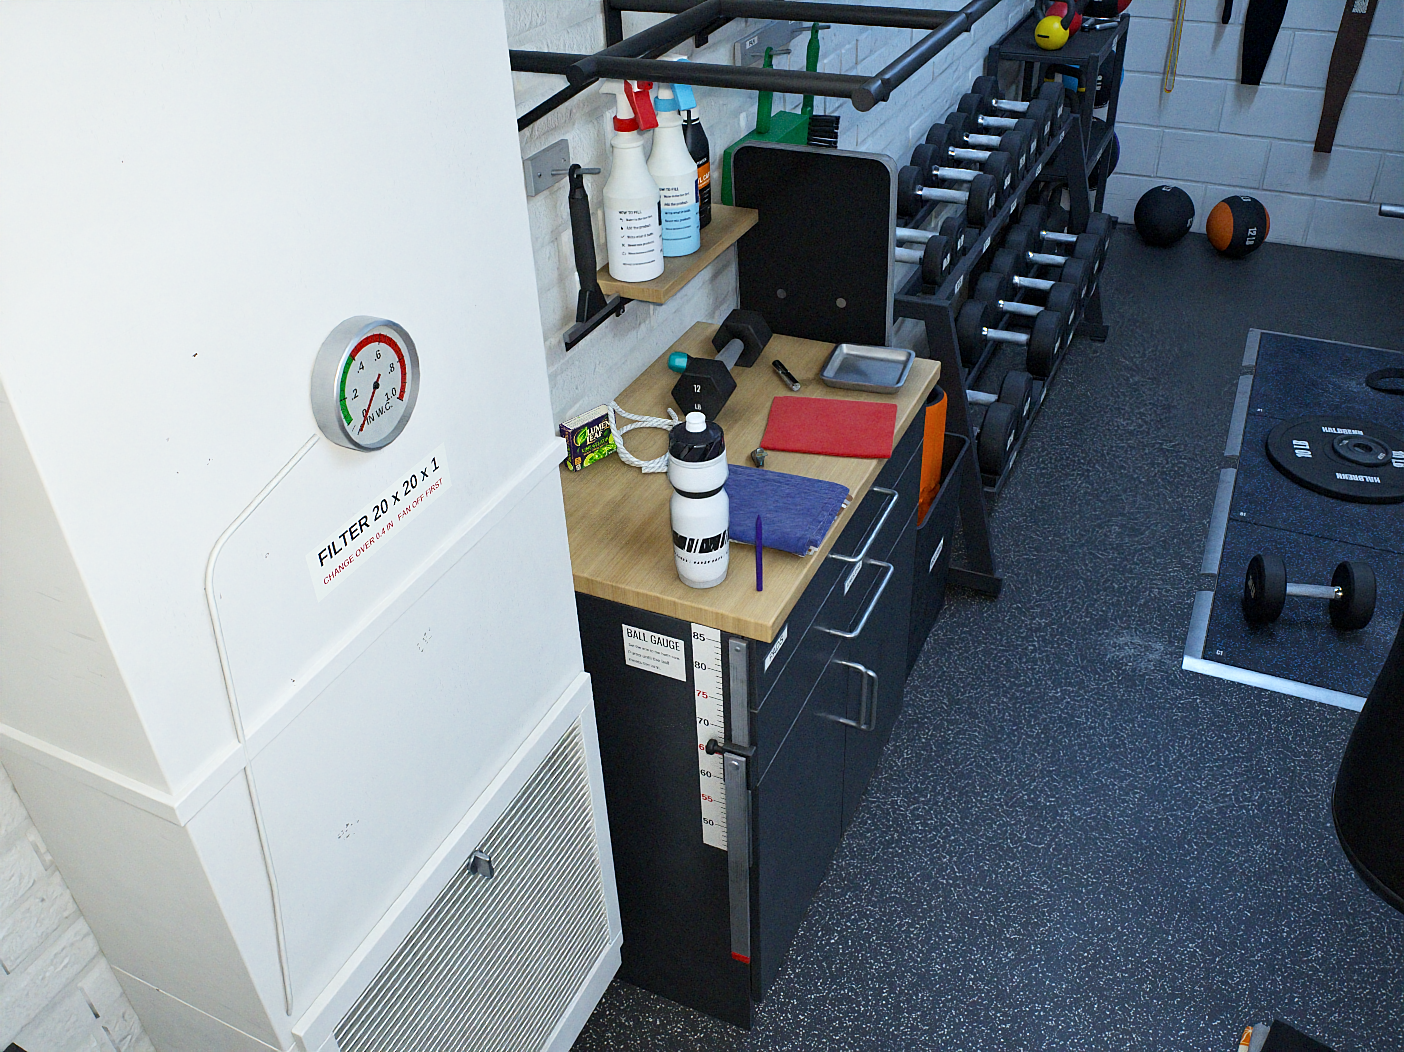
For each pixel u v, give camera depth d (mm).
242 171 845
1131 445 3490
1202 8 4384
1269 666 2669
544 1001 1628
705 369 1861
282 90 862
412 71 986
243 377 890
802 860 1976
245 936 1028
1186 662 2697
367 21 925
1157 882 2211
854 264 1997
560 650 1461
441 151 1045
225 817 974
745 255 2078
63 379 748
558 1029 1672
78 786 989
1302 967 2045
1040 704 2617
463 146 1072
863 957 2108
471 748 1315
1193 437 3514
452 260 1094
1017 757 2490
